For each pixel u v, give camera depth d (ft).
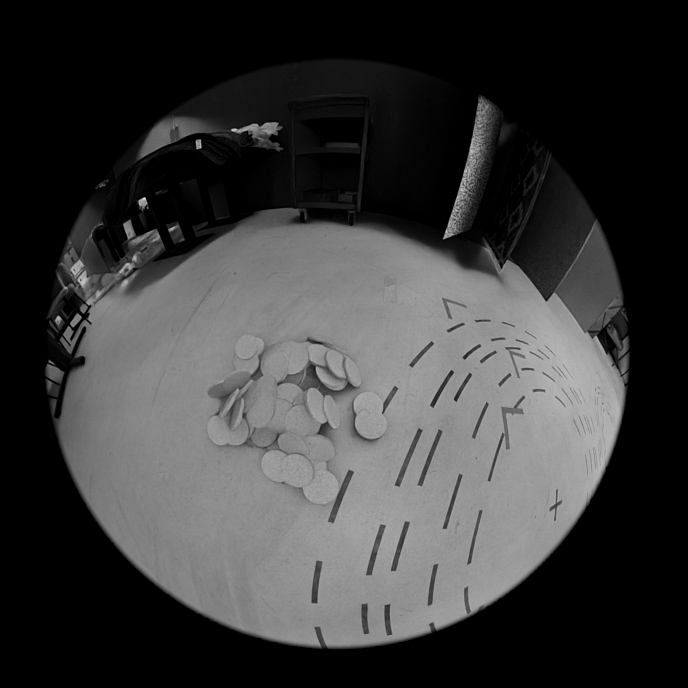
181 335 1.532
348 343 1.532
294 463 0.893
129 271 2.952
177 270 2.552
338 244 2.818
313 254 2.536
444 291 2.145
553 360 1.541
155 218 2.453
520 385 1.301
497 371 1.406
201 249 3.109
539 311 2.395
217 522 0.651
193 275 2.322
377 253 2.666
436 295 2.061
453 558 0.502
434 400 1.242
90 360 1.155
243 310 1.750
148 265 3.208
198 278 2.238
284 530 0.704
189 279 2.252
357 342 1.542
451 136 1.921
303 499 0.840
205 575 0.339
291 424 0.949
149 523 0.433
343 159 3.025
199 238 3.685
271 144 2.837
